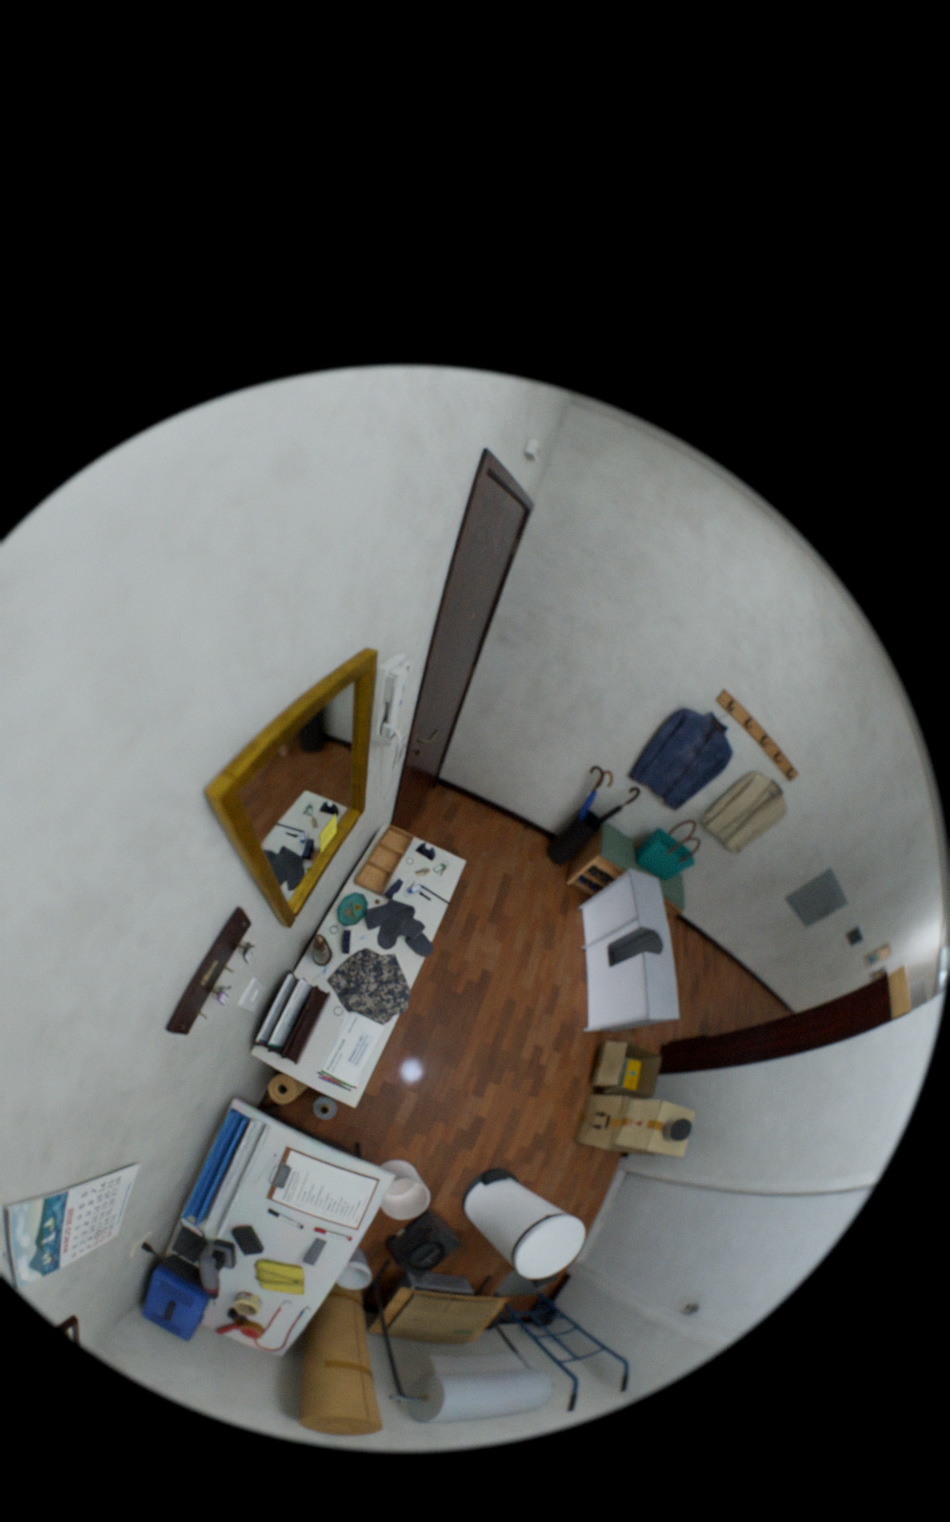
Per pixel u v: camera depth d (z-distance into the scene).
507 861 2.388
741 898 1.910
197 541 0.119
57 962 0.208
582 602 1.039
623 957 2.042
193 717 0.268
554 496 0.560
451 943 2.055
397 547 0.349
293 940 0.983
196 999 0.505
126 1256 0.319
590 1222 1.356
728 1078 1.139
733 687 0.906
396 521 0.288
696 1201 0.859
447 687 1.288
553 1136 1.630
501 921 2.175
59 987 0.214
